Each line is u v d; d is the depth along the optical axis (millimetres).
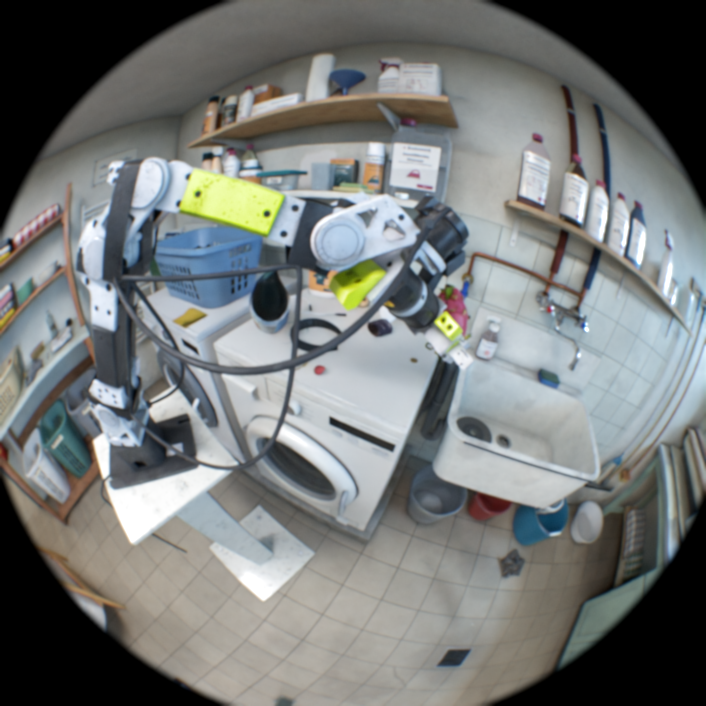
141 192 117
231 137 777
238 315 861
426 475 1215
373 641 561
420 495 1270
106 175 639
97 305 155
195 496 302
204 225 1294
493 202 674
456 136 595
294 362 145
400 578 874
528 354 867
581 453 616
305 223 191
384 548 1014
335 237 199
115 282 139
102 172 586
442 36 235
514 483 630
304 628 603
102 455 284
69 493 552
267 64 535
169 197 138
